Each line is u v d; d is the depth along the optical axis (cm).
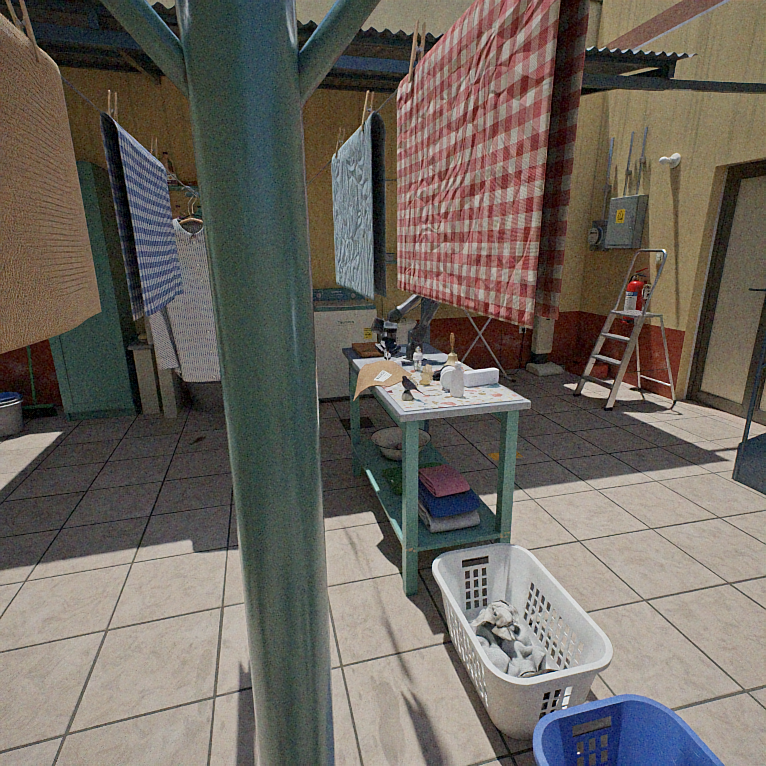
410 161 73.7
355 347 269.9
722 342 404.3
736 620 187.0
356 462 297.3
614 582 206.5
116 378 399.3
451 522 202.8
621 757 126.1
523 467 310.5
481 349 532.2
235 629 183.6
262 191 17.9
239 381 19.9
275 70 17.2
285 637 23.3
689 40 398.7
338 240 138.4
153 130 402.3
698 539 236.0
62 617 191.8
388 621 186.0
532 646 167.9
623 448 337.6
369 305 425.6
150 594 202.6
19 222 53.1
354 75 368.4
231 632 182.3
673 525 247.5
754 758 139.2
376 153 102.2
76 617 191.6
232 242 18.3
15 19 62.9
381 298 488.2
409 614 189.3
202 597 200.1
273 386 19.9
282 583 22.5
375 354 259.7
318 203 449.0
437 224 65.3
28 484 297.7
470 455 328.3
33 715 153.4
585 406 423.5
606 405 410.0
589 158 504.9
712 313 409.5
